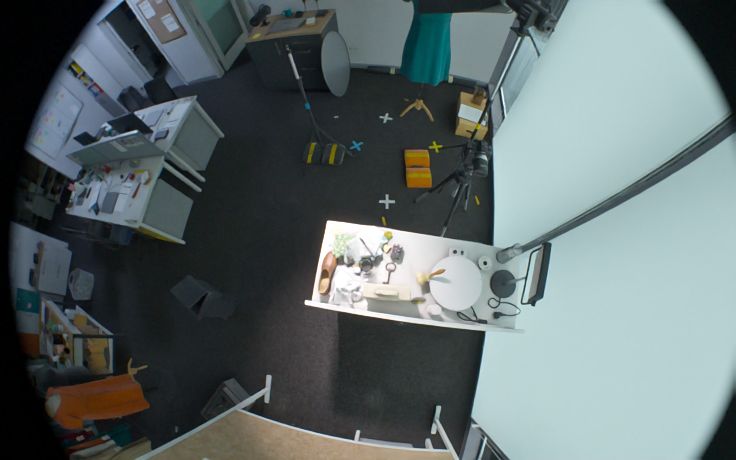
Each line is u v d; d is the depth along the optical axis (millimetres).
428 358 2042
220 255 2227
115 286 2136
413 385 1992
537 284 957
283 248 2241
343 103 2602
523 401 1173
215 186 2391
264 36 1782
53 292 1736
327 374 2010
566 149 1105
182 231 2238
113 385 1178
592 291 851
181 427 1816
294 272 2195
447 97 2631
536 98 1412
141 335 2023
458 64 2457
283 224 2290
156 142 1711
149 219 1730
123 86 2383
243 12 2567
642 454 334
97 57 1432
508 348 1532
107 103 2294
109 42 1314
